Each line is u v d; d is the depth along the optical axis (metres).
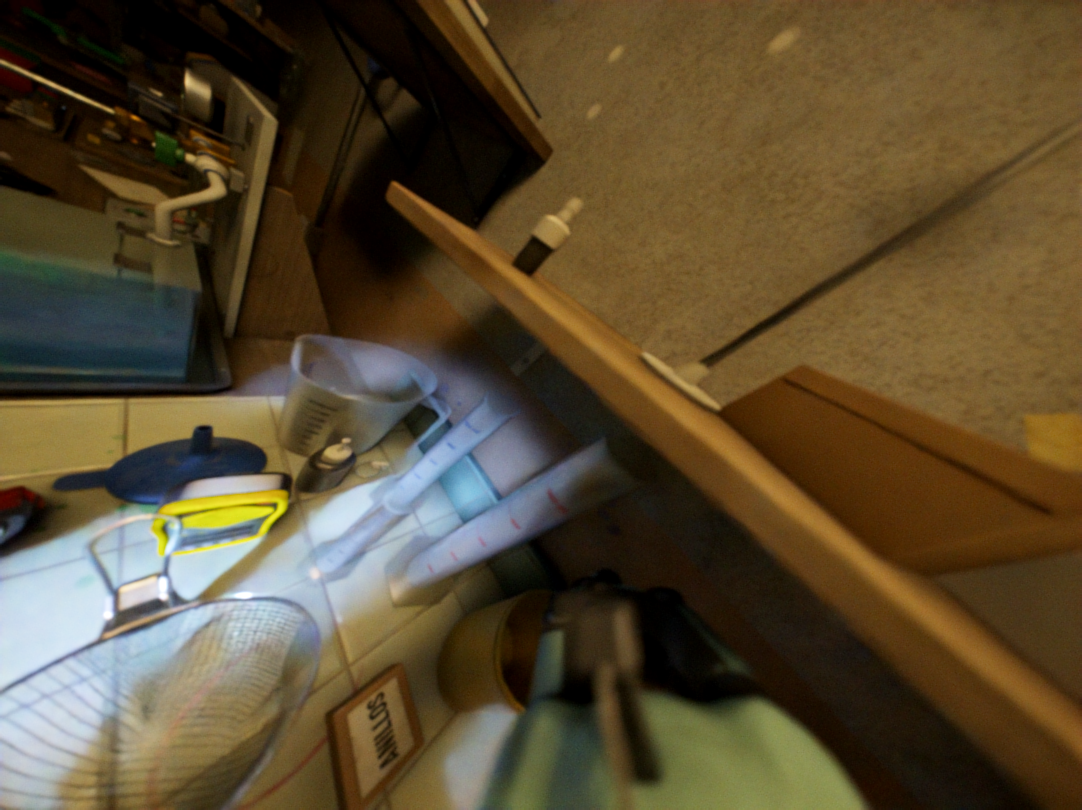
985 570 0.111
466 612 0.319
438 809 0.208
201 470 0.265
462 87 0.274
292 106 0.907
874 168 0.185
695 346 0.246
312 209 0.806
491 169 0.389
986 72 0.160
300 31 0.856
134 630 0.159
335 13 0.328
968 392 0.164
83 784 0.152
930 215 0.119
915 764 0.177
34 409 0.255
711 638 0.121
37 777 0.142
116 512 0.234
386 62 0.377
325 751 0.201
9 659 0.167
